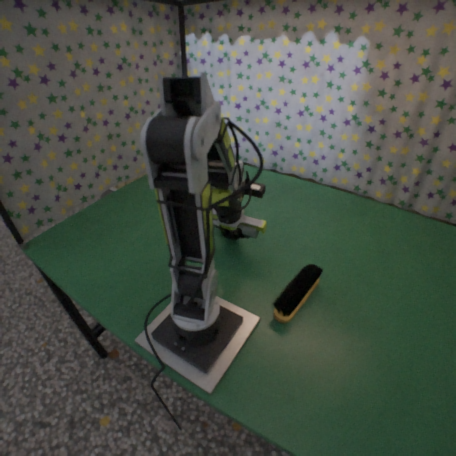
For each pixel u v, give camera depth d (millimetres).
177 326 457
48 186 787
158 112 298
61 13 634
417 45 663
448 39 616
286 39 853
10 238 2019
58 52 666
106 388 1104
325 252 740
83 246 758
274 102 1017
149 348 490
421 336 506
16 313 1411
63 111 756
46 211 823
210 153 469
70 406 1022
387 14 656
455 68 634
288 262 708
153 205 946
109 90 877
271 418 396
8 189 686
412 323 535
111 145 987
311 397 423
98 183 991
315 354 492
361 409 399
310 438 368
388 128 840
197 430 978
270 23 846
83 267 685
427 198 876
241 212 631
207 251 359
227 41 968
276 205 945
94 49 764
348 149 961
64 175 853
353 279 653
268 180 1108
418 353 475
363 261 707
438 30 612
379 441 357
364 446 353
